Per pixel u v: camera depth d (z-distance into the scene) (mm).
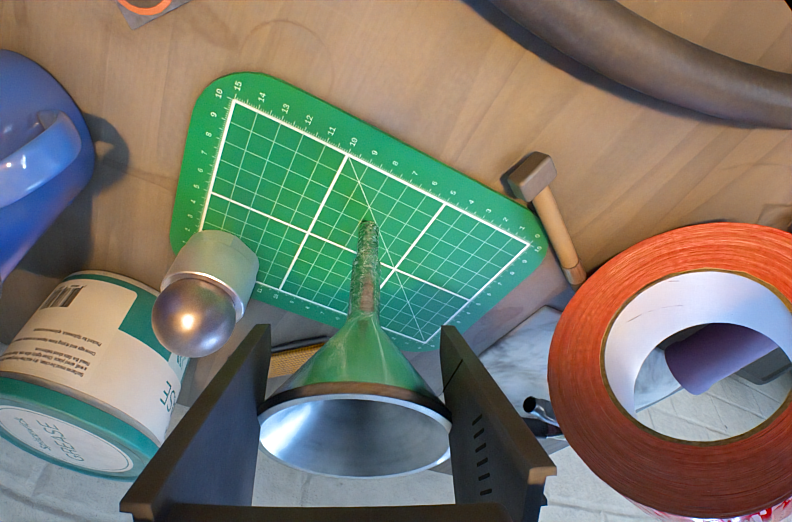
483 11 135
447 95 157
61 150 120
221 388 85
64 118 126
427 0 133
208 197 193
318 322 264
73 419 177
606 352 185
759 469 119
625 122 159
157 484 55
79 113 162
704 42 134
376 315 156
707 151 164
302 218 200
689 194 181
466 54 145
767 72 123
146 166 185
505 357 280
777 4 117
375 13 137
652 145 165
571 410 179
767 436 122
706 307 191
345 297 241
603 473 154
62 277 246
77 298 219
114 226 213
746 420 1109
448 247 209
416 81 153
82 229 215
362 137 168
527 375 294
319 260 220
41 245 226
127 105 163
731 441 130
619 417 163
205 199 194
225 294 192
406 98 158
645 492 140
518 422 76
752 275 155
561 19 114
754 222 189
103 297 224
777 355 1106
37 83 144
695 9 126
